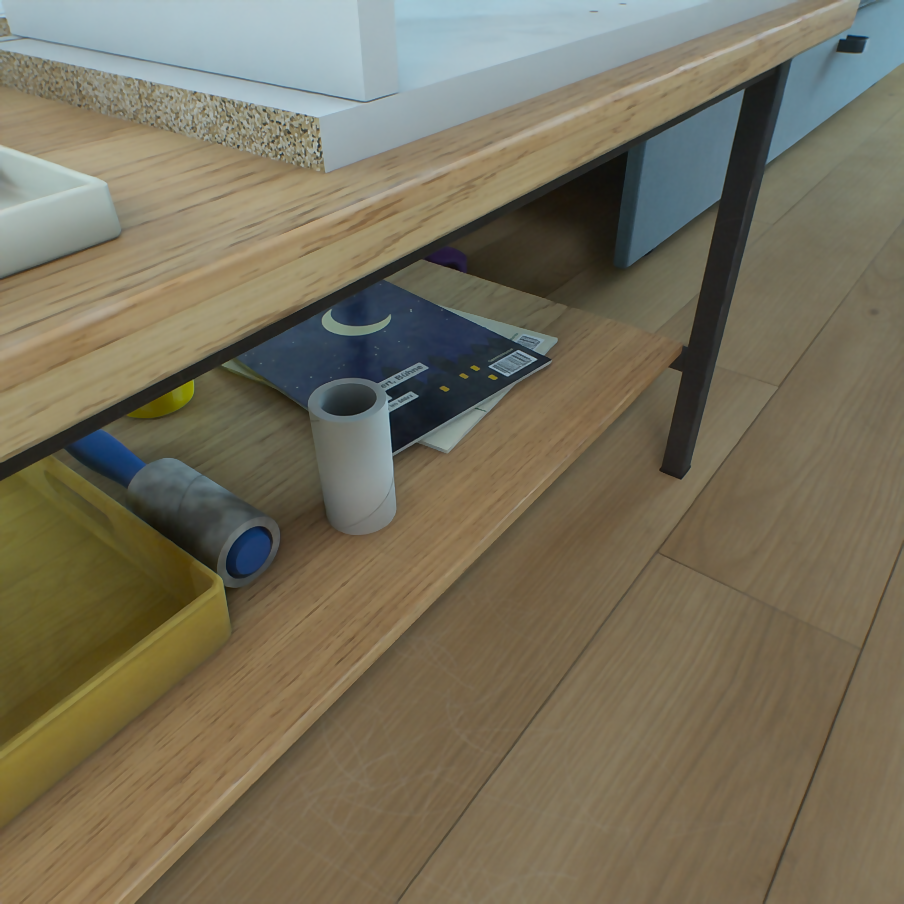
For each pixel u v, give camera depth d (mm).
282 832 512
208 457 584
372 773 545
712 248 651
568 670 616
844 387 947
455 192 235
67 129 263
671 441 787
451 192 234
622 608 665
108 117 275
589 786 536
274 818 520
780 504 773
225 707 408
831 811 520
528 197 336
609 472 817
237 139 238
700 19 391
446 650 631
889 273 1213
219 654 436
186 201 203
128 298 158
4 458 149
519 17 355
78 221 172
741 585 686
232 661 432
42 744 352
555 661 621
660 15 355
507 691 599
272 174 220
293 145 223
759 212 1436
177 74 259
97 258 173
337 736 569
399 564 491
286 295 194
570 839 507
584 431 606
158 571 463
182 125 253
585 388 657
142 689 394
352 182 214
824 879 485
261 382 667
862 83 1893
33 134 258
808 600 671
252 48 241
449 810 523
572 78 312
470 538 510
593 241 1331
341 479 481
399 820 518
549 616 659
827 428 878
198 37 254
